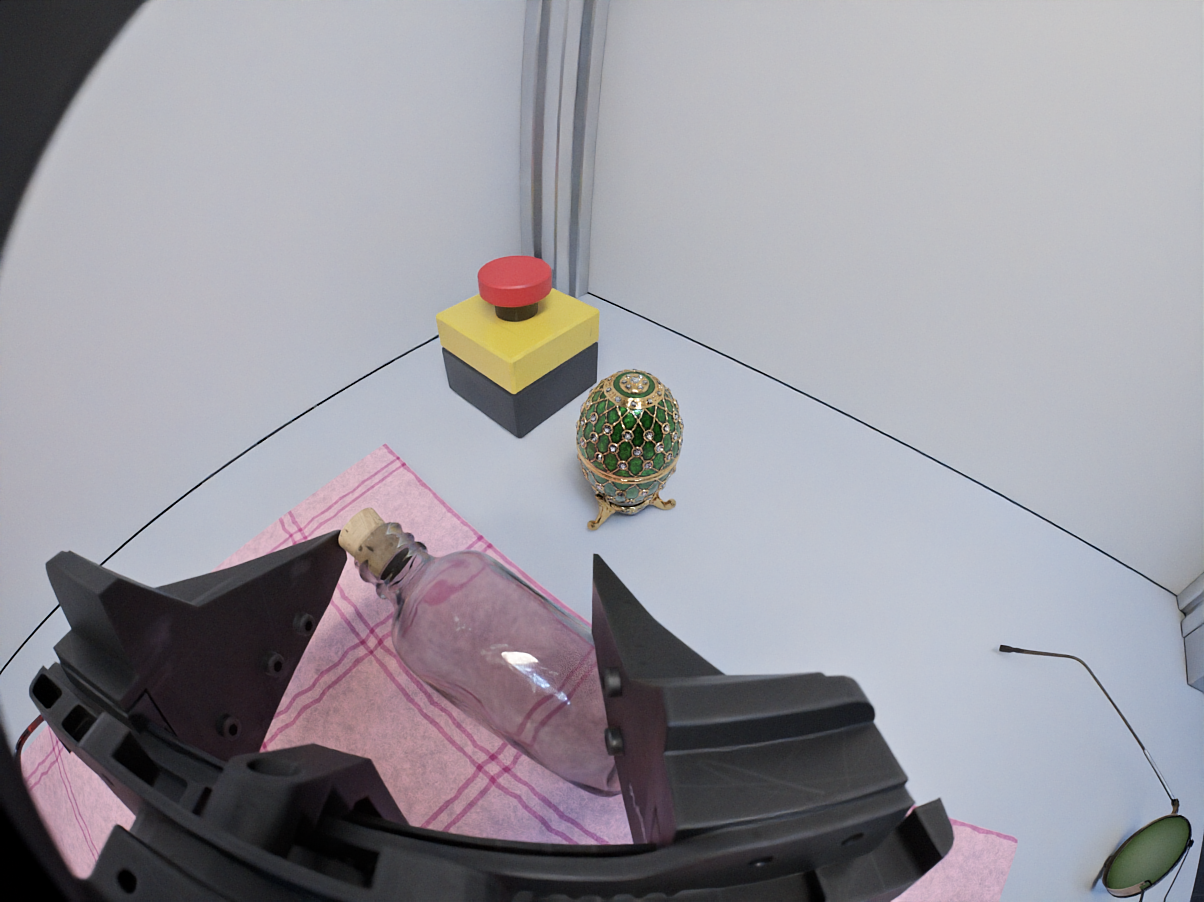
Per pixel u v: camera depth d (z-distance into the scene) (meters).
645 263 0.337
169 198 0.117
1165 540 0.192
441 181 0.255
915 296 0.240
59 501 0.089
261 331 0.192
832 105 0.212
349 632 0.148
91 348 0.100
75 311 0.087
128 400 0.127
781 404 0.303
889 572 0.212
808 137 0.229
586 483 0.234
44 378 0.076
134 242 0.108
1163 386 0.167
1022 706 0.152
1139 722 0.130
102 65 0.052
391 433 0.238
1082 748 0.129
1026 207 0.181
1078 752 0.128
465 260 0.304
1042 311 0.200
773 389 0.315
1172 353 0.158
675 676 0.069
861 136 0.213
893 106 0.195
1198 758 0.096
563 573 0.193
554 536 0.207
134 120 0.082
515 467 0.235
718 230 0.291
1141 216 0.143
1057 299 0.192
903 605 0.197
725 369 0.325
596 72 0.267
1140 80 0.111
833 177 0.233
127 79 0.069
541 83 0.262
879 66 0.187
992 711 0.152
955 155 0.190
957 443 0.266
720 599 0.194
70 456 0.096
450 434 0.245
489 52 0.231
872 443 0.285
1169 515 0.186
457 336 0.234
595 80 0.270
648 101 0.267
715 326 0.330
